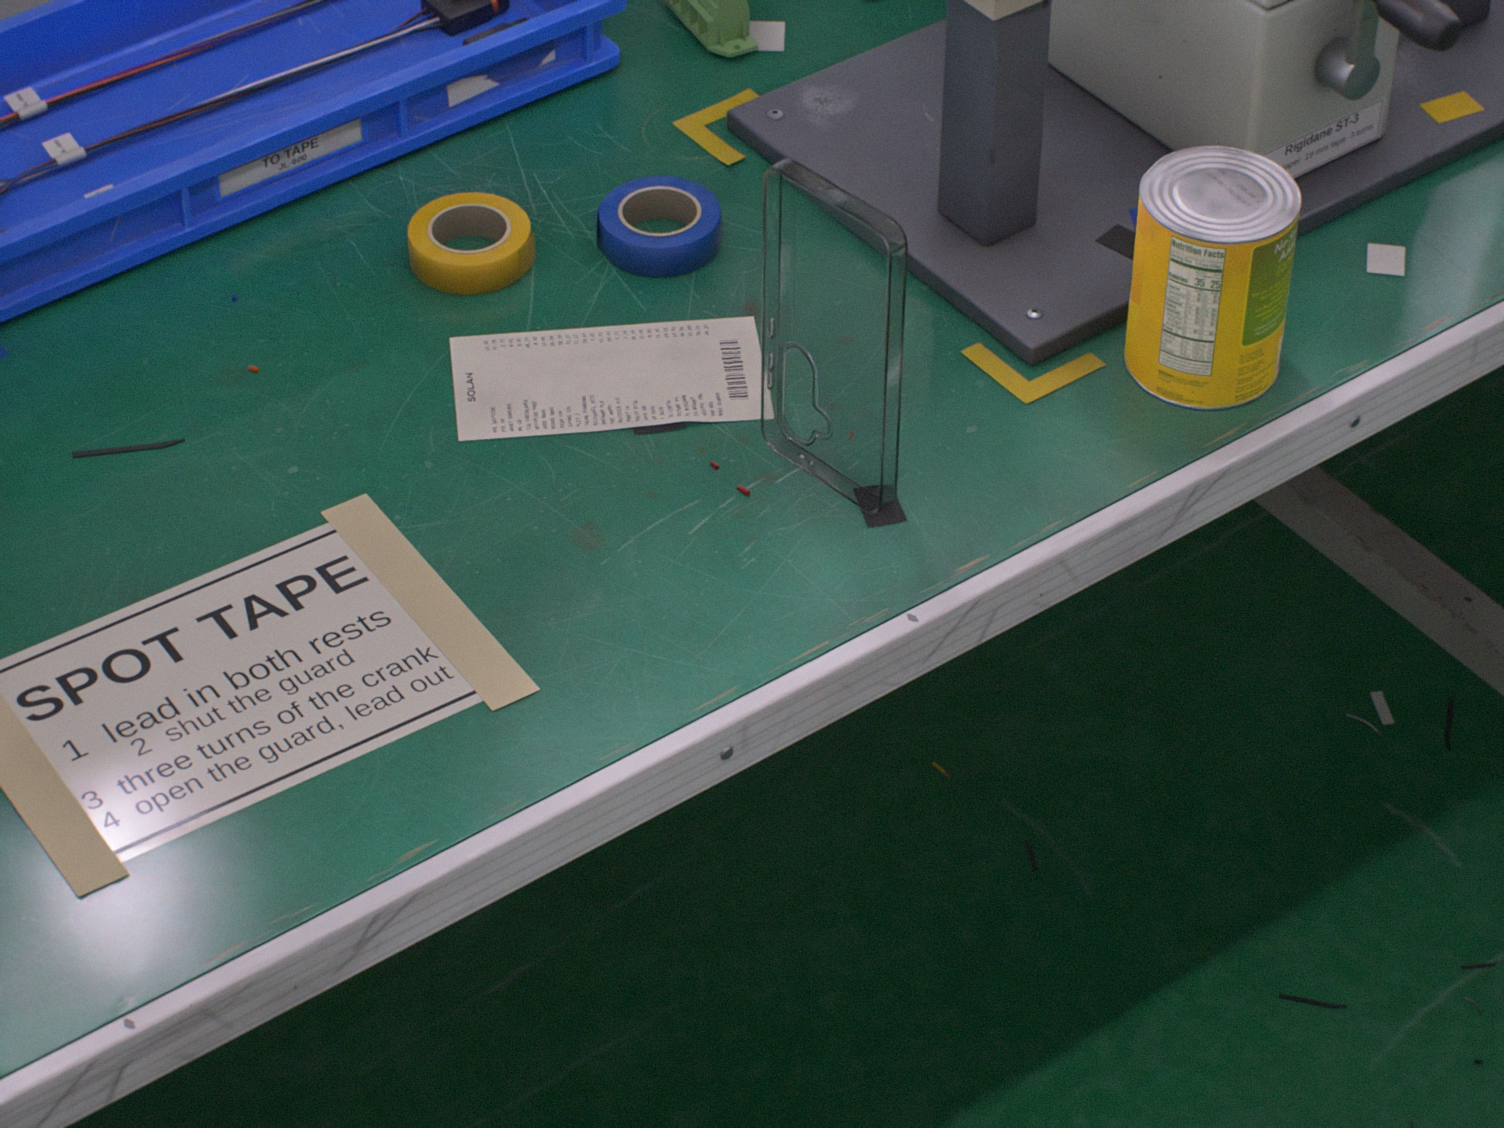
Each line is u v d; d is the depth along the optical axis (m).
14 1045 1.373
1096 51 1.823
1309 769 2.612
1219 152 1.658
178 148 1.811
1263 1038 2.417
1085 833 2.562
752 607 1.567
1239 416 1.670
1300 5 1.710
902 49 1.877
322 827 1.464
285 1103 2.366
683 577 1.581
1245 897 2.516
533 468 1.636
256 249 1.760
